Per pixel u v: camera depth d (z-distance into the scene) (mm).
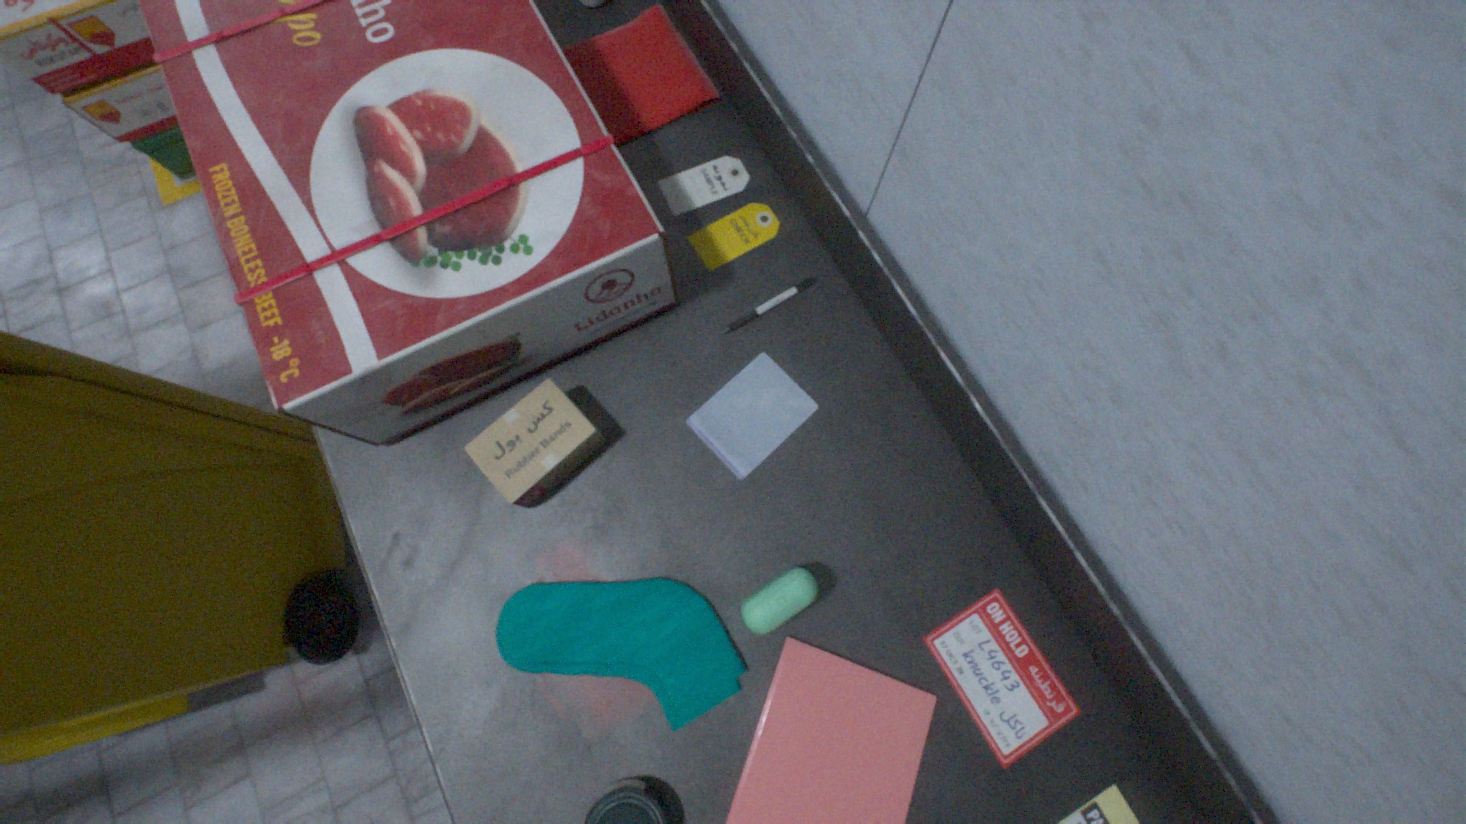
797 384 706
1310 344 305
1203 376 371
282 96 609
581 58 831
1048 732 603
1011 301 508
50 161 1767
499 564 643
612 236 567
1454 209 233
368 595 1432
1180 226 339
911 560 650
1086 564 555
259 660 1133
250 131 596
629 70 828
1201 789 551
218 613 1074
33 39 1320
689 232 763
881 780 580
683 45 835
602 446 682
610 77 824
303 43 629
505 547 648
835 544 654
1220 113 293
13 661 758
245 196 575
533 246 563
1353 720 390
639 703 606
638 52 838
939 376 638
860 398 702
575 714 603
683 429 689
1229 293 331
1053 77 368
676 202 774
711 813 579
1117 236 380
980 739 601
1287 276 300
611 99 813
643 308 687
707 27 767
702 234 761
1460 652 309
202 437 1118
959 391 614
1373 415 294
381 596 632
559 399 635
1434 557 299
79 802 1302
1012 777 592
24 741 977
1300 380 318
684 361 713
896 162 566
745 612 567
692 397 700
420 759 1335
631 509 662
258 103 606
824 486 672
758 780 579
